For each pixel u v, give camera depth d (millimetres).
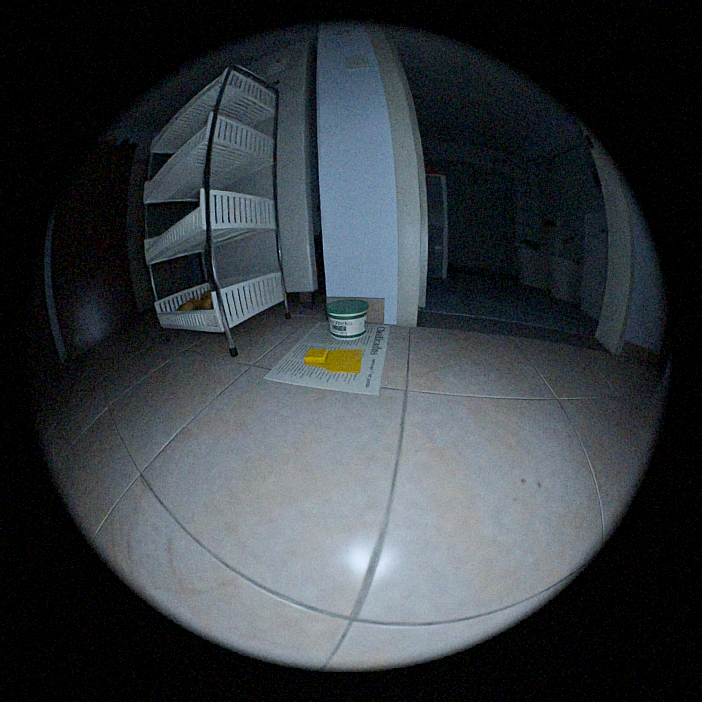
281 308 776
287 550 106
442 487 156
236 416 260
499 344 417
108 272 721
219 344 497
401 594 63
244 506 141
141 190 933
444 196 1145
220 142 224
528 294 1082
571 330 479
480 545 86
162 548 58
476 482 150
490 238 2522
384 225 441
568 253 1093
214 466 179
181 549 70
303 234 566
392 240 453
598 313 613
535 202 1332
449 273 1792
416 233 421
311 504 152
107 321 799
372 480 176
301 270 625
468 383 302
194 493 139
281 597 60
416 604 50
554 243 1199
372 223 447
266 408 278
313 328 549
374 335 488
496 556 68
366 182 397
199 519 112
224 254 681
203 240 409
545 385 256
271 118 358
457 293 932
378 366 365
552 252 1281
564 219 973
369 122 298
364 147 345
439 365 359
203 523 110
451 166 2202
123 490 91
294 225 558
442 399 276
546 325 527
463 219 2549
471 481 153
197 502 130
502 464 159
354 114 289
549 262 1107
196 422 240
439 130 1627
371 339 468
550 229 1197
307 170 472
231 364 397
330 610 52
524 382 278
